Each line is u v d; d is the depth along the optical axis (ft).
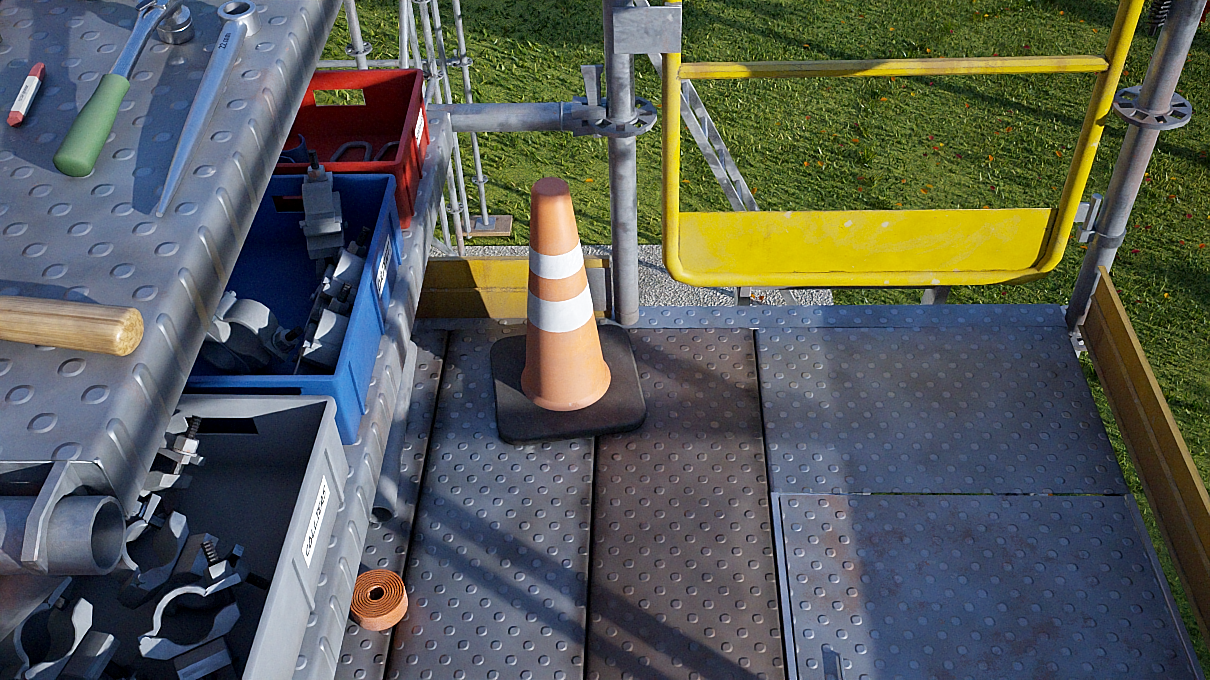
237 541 4.170
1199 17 5.804
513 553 6.097
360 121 6.027
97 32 3.616
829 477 6.398
